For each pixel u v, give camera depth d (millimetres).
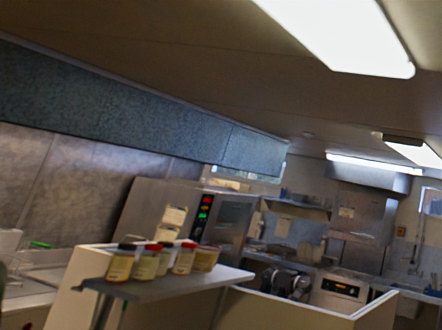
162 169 4232
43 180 3174
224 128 3597
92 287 1426
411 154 3287
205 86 2419
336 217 5389
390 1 963
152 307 2153
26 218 3093
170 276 1683
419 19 1027
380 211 5299
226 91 2449
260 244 6076
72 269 2305
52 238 3286
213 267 1883
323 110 2460
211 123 3438
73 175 3386
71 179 3374
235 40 1467
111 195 3727
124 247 1486
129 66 2266
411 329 5423
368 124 2641
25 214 3079
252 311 2051
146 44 1748
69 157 3339
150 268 1549
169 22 1410
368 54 1180
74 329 2196
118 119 2640
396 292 2737
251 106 2813
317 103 2290
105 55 2108
